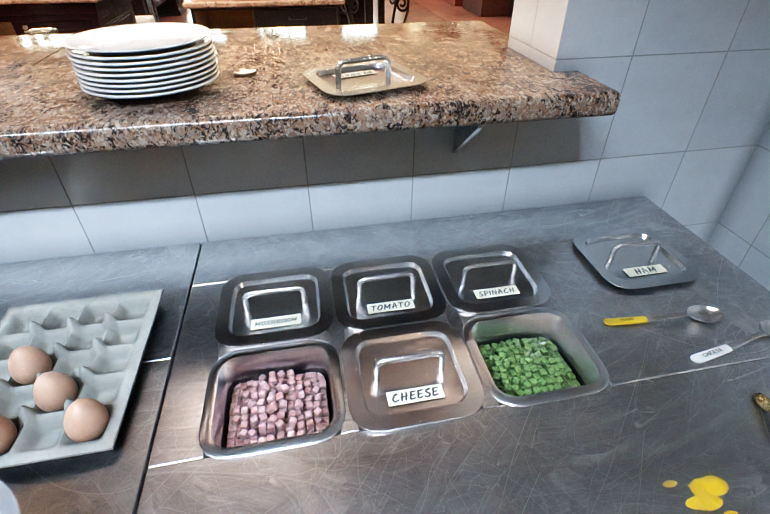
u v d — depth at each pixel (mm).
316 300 720
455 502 469
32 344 616
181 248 828
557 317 688
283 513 459
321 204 850
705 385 588
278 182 807
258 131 616
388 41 976
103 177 741
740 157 987
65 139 574
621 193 980
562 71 790
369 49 916
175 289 736
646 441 524
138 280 754
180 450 513
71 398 541
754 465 502
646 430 536
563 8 738
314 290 740
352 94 649
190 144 611
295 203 838
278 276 758
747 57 846
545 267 787
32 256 797
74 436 494
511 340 693
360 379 591
